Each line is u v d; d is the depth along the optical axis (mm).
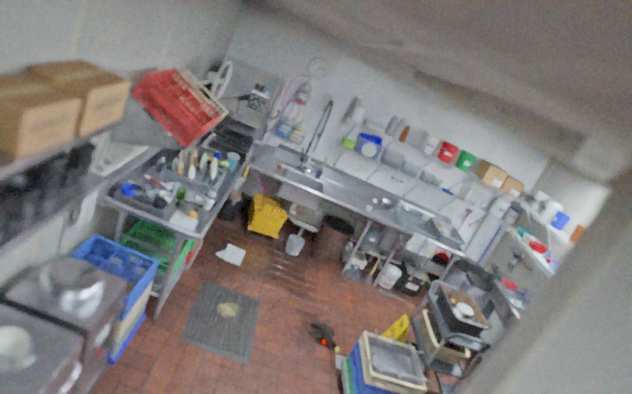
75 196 1822
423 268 5977
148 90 2566
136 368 2784
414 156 5543
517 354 892
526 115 1468
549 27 376
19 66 1493
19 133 1246
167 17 2732
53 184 1669
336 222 5410
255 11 4862
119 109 1907
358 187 5634
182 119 2767
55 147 1449
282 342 3707
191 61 3751
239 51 5037
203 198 3597
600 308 817
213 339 3352
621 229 751
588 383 898
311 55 5061
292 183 4768
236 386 3041
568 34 365
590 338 847
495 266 5697
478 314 3667
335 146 5492
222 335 3439
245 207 5802
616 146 1045
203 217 3313
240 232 5150
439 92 2588
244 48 5024
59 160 1734
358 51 5043
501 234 5980
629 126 653
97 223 3040
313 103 5282
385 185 5694
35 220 1558
